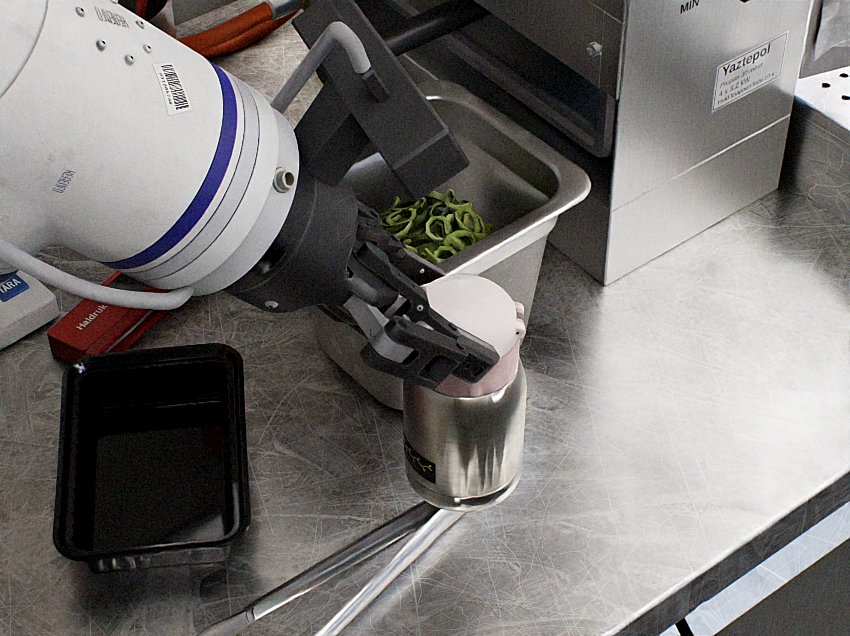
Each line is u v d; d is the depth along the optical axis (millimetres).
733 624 1119
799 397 1107
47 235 671
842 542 1163
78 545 997
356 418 1100
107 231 668
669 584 998
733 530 1027
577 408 1103
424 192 705
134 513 1043
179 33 1428
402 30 1173
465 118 1108
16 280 1167
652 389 1115
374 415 1101
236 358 1087
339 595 996
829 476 1057
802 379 1119
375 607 989
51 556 1020
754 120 1188
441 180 705
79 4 633
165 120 655
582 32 1067
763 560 1088
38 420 1102
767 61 1154
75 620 985
